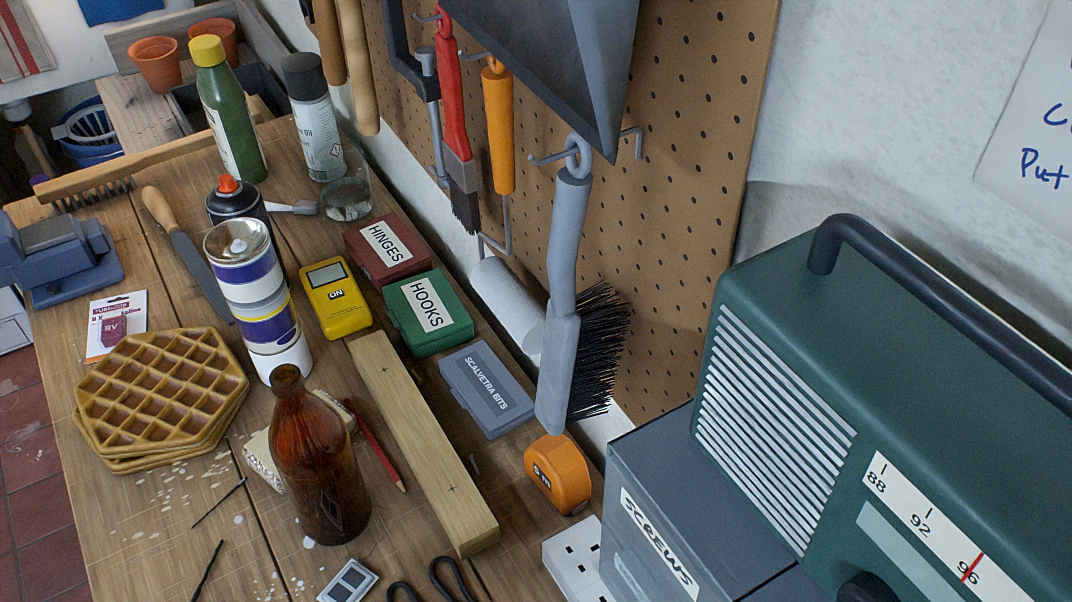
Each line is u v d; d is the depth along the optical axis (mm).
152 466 919
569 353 650
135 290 1116
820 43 428
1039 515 296
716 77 471
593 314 644
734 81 459
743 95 457
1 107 2170
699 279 570
